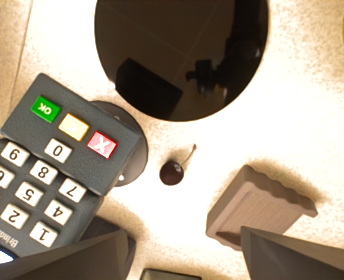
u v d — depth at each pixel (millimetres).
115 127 165
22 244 157
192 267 317
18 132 161
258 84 211
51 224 159
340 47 187
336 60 191
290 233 262
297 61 197
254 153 237
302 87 204
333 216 243
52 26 235
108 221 320
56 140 161
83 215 161
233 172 250
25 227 158
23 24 241
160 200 286
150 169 273
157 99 235
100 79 244
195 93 224
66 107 164
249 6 188
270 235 77
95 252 74
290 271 60
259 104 218
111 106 249
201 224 286
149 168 272
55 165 161
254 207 238
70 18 227
